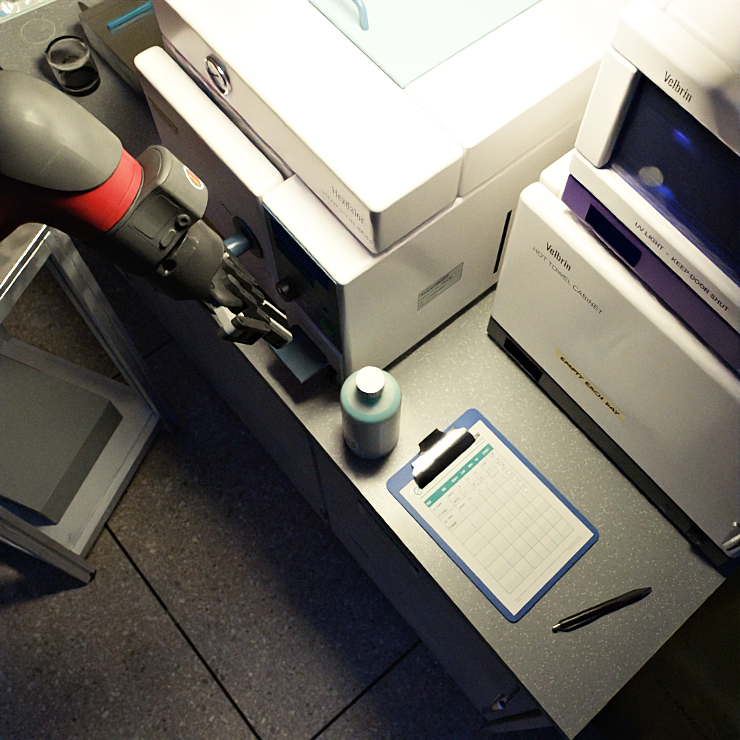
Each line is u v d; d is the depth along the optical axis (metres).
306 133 0.786
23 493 1.668
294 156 0.832
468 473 1.053
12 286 1.191
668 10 0.610
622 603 0.991
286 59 0.822
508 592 0.993
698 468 0.892
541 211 0.835
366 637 1.830
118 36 1.237
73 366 1.910
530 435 1.083
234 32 0.833
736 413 0.775
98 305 1.445
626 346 0.857
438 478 1.048
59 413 1.743
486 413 1.093
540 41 0.851
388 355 1.061
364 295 0.873
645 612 0.996
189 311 1.504
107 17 1.252
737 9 0.608
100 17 1.251
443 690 1.793
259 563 1.885
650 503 1.053
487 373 1.117
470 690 1.602
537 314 0.971
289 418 1.334
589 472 1.066
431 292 1.002
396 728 1.756
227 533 1.909
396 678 1.798
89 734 1.719
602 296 0.836
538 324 0.984
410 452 1.064
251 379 1.405
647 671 1.435
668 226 0.714
